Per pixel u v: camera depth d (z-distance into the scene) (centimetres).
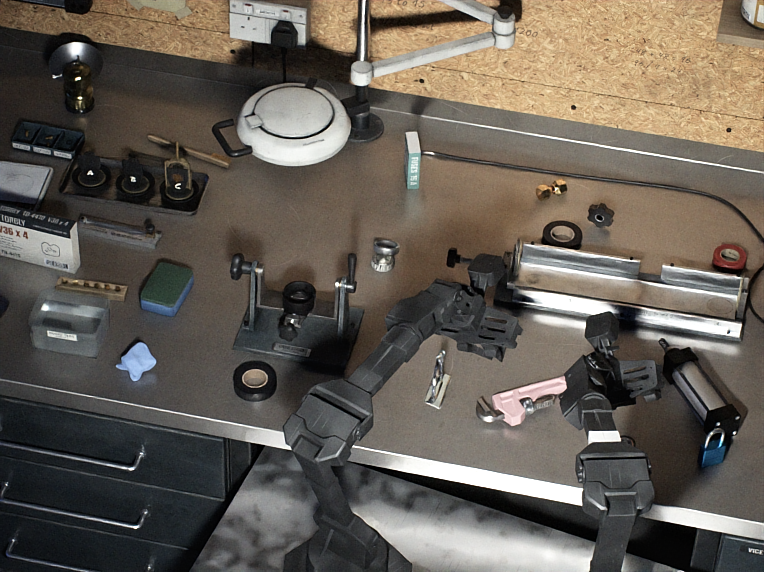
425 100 401.3
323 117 351.9
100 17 403.3
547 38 383.1
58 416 358.7
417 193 387.5
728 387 353.8
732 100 383.2
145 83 408.7
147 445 358.6
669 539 445.7
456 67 392.2
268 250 375.0
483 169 393.0
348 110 356.7
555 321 364.1
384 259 374.2
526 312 365.5
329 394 302.8
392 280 370.3
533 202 386.6
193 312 363.0
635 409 349.4
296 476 349.8
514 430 345.2
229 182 388.1
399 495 347.5
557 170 393.5
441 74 394.1
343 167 392.2
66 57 399.4
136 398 347.8
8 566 391.1
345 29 392.1
